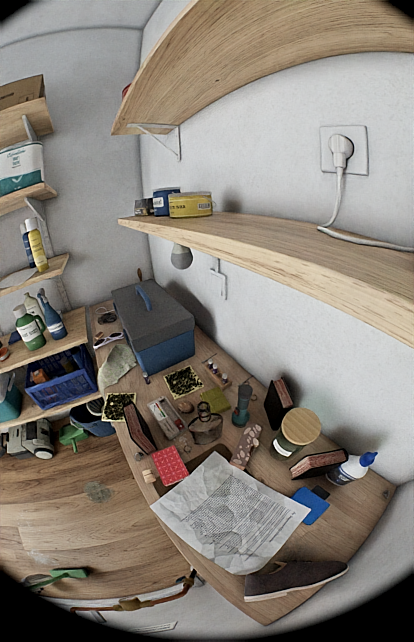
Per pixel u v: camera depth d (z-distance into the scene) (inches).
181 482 11.88
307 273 4.27
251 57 6.10
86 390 33.51
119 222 23.76
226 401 19.53
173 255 18.59
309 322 14.24
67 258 30.91
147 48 16.80
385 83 2.86
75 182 28.83
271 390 16.86
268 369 20.40
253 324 20.51
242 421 16.56
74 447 33.95
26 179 16.20
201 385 22.04
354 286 3.31
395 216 6.68
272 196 13.48
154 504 9.80
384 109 4.08
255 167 13.63
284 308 16.18
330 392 13.62
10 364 21.17
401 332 2.53
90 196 31.97
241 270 19.58
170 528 7.83
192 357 26.73
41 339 26.01
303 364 15.80
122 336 31.04
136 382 22.64
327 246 5.58
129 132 19.06
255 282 18.37
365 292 3.12
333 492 8.91
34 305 28.16
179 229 9.20
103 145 28.55
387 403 8.84
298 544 5.37
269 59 6.03
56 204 28.29
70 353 39.25
